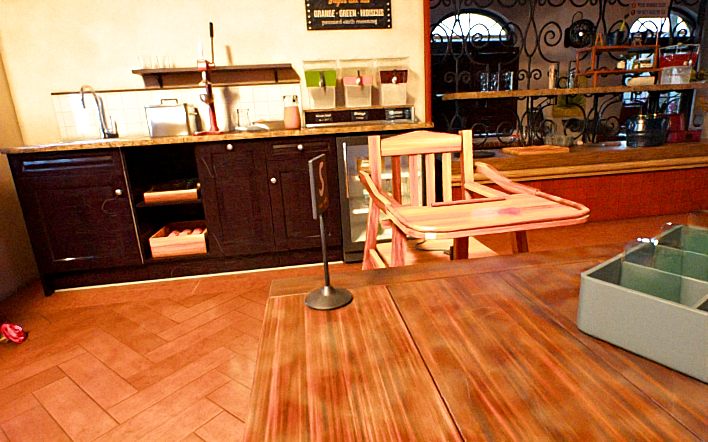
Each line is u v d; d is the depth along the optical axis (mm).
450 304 544
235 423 1365
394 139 1319
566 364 406
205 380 1600
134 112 2817
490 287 588
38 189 2327
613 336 426
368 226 1382
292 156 2499
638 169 3302
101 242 2454
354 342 467
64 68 2694
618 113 6623
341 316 528
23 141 2765
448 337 466
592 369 396
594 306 437
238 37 2808
